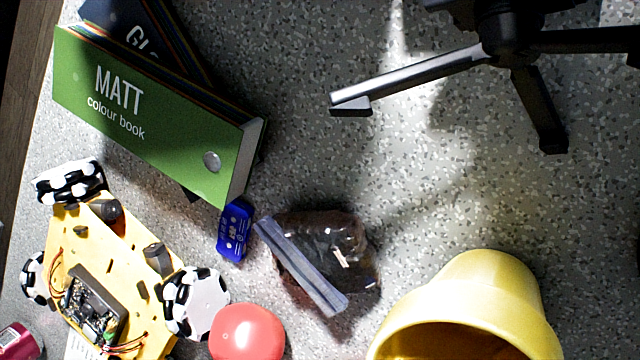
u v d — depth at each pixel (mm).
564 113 252
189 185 325
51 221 450
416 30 273
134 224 432
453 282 245
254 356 365
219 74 349
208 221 412
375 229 338
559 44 169
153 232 454
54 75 350
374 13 280
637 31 137
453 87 276
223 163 303
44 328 674
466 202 299
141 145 332
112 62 316
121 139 340
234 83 345
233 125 289
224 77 347
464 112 278
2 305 725
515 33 192
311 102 323
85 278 445
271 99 336
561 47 170
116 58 316
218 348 370
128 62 315
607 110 241
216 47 341
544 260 289
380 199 327
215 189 315
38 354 685
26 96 2032
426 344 301
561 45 169
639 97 231
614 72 232
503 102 266
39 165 508
